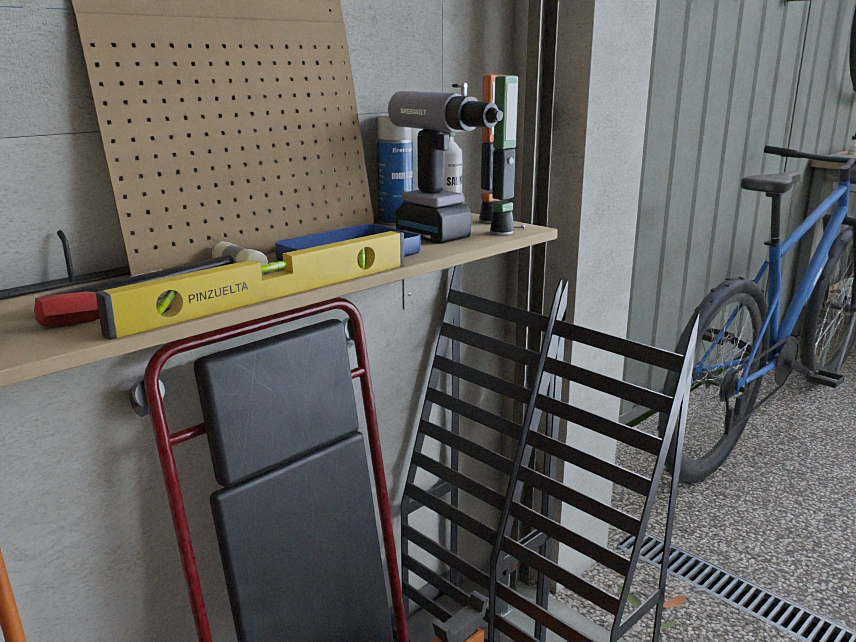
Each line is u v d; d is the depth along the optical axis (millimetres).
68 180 1047
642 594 1921
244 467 1200
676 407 1276
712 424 2807
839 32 3300
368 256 1104
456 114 1191
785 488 2391
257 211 1192
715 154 2761
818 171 3431
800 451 2615
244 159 1172
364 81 1365
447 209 1275
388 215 1406
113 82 1029
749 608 1873
